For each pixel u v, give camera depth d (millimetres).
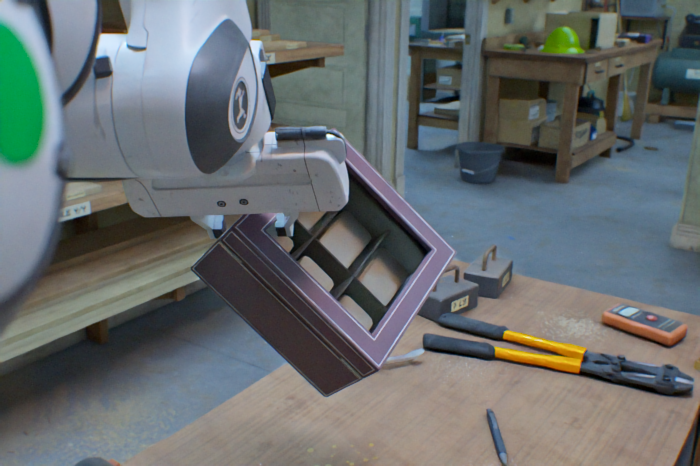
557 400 1198
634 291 3544
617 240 4236
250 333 3051
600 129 6006
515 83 6115
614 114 6095
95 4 300
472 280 1578
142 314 3199
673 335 1368
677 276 3735
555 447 1077
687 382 1229
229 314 3216
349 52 4463
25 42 127
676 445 1088
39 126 128
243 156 668
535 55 5221
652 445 1087
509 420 1141
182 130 472
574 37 5340
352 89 4520
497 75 5441
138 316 3180
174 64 470
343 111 4597
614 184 5402
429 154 6199
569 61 5105
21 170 123
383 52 4395
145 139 476
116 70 472
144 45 476
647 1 7627
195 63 473
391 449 1065
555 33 5347
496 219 4561
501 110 5609
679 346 1384
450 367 1293
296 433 1098
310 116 4743
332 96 4615
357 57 4442
